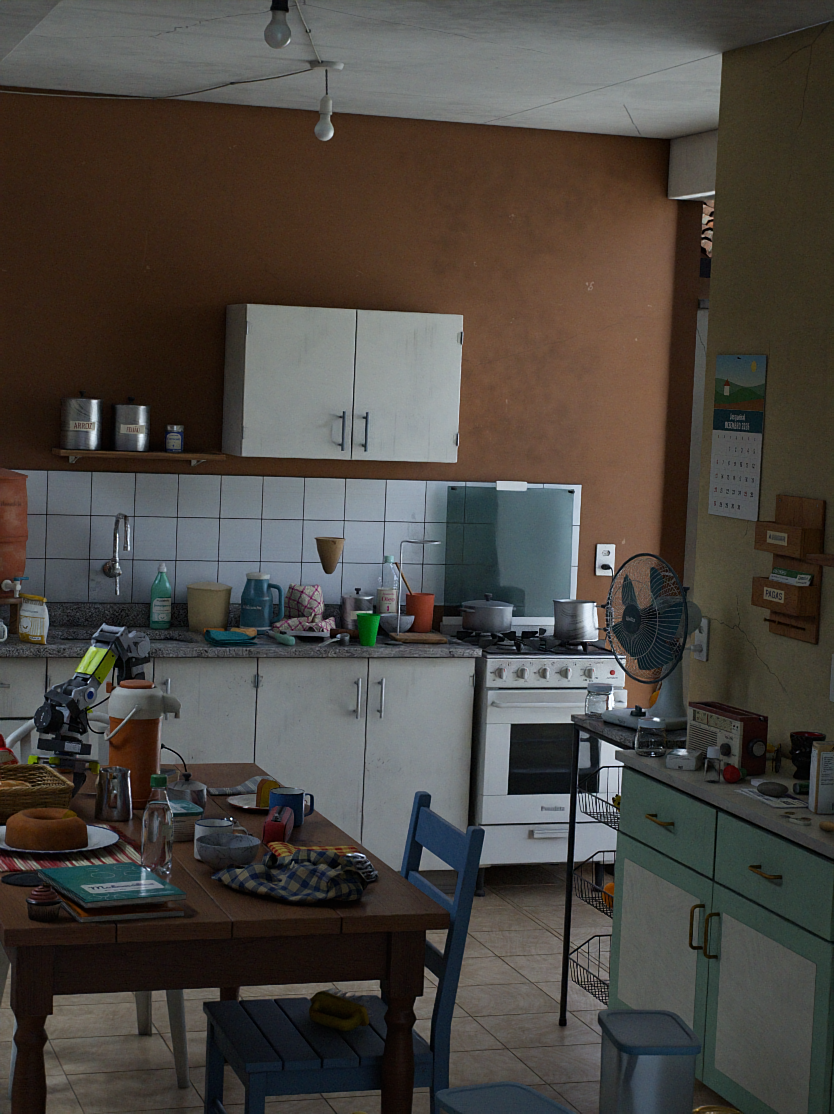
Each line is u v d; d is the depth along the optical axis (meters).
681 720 5.788
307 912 4.124
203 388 7.654
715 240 6.014
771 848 4.775
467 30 5.791
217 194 7.604
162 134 7.526
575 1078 5.628
